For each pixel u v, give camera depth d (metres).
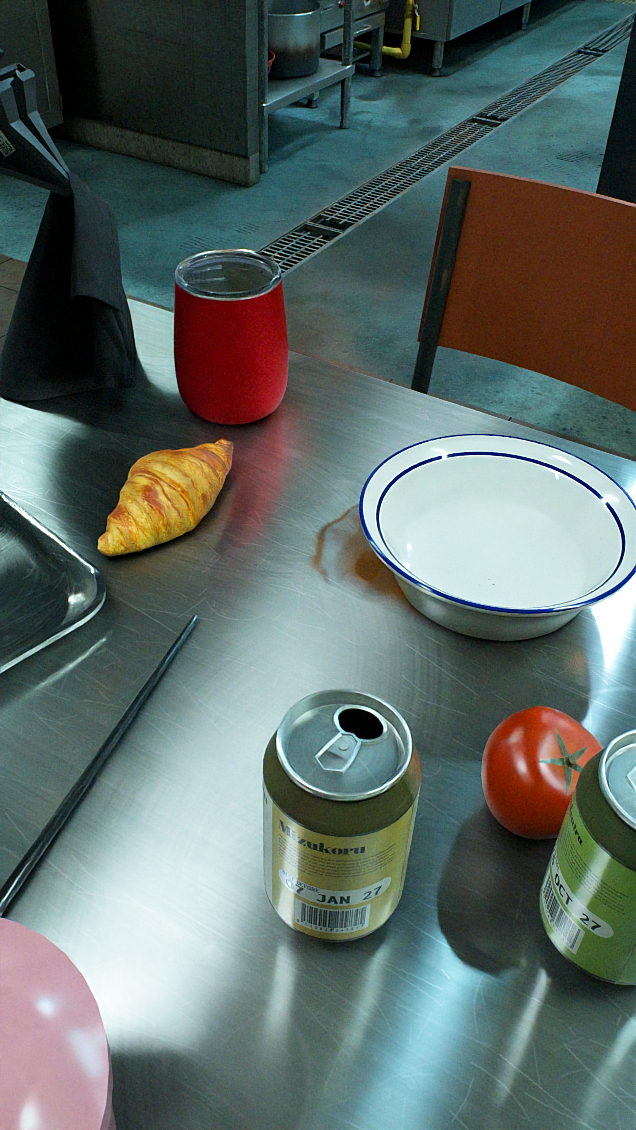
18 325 0.758
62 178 0.697
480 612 0.551
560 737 0.472
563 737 0.473
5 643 0.583
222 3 2.858
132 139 3.316
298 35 3.286
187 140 3.191
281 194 3.143
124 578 0.631
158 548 0.655
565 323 1.022
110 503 0.690
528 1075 0.407
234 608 0.613
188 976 0.434
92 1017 0.313
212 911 0.458
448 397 2.232
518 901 0.467
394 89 4.068
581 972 0.441
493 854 0.486
